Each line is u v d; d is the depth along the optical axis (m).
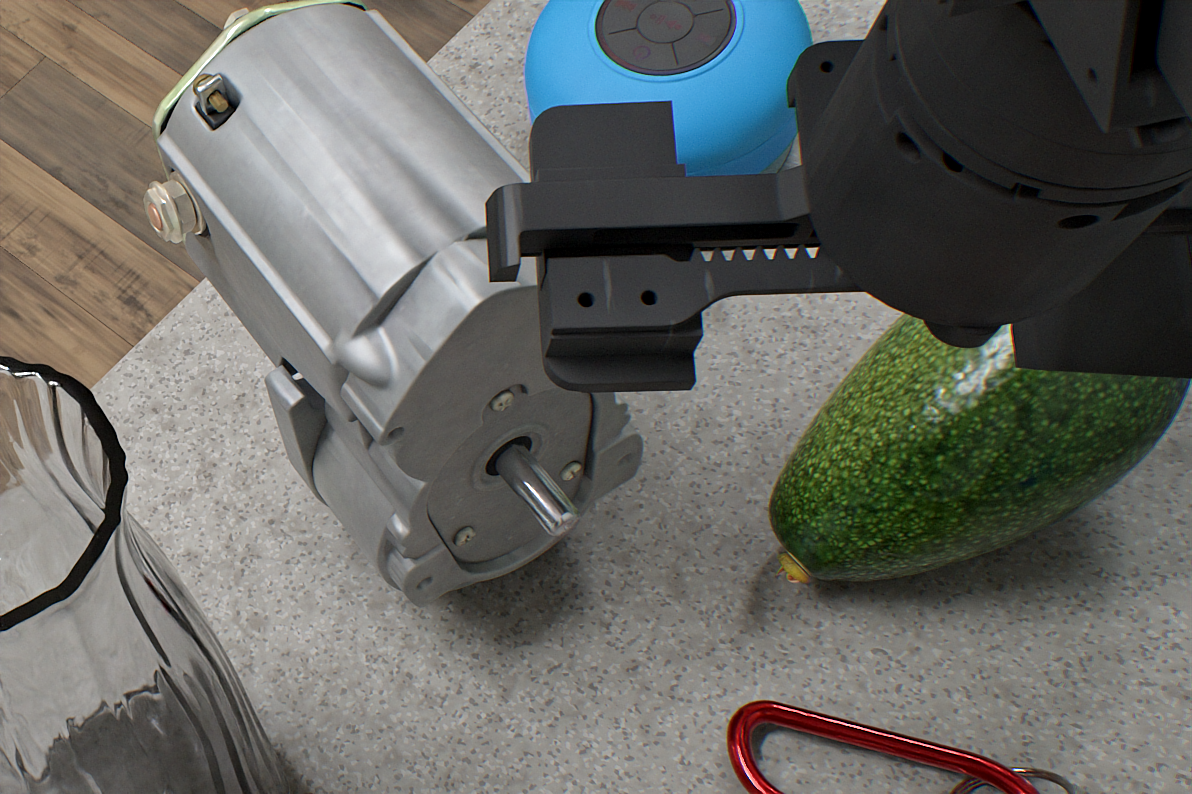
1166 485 0.620
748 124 0.662
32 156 1.945
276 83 0.574
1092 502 0.622
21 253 1.892
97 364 1.814
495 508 0.606
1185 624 0.599
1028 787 0.578
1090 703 0.594
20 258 1.889
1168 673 0.593
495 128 0.735
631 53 0.673
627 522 0.650
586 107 0.460
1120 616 0.604
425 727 0.631
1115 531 0.616
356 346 0.542
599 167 0.448
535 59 0.691
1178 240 0.444
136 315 1.830
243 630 0.660
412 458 0.560
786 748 0.605
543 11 0.701
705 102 0.661
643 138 0.457
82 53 1.994
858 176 0.395
